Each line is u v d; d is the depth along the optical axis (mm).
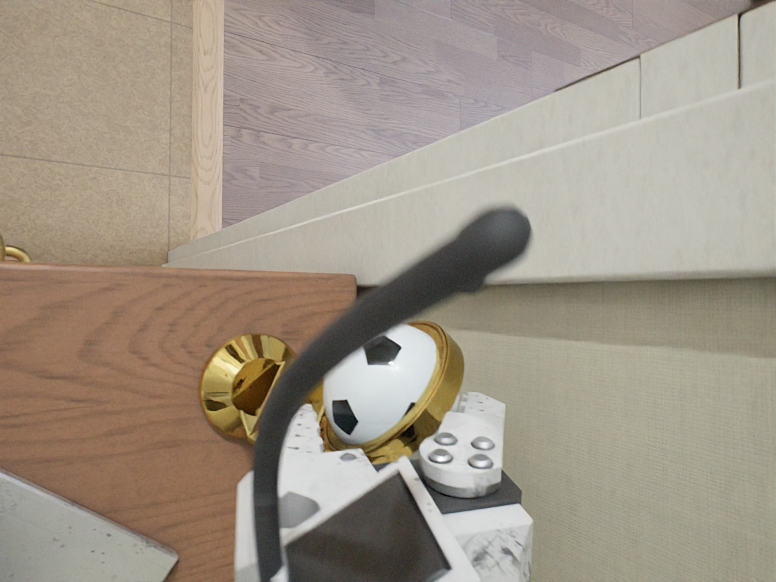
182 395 282
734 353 168
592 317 212
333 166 1223
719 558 171
